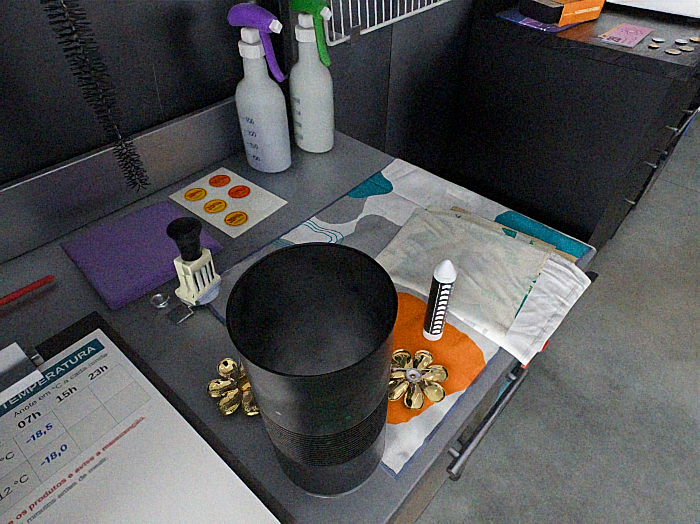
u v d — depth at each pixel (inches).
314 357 15.54
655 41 38.65
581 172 44.68
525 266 21.55
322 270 12.37
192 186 27.01
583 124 42.18
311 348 15.10
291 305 13.15
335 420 10.58
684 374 53.56
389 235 23.80
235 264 22.24
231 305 10.42
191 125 26.28
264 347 13.19
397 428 16.24
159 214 24.56
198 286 19.85
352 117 38.07
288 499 14.59
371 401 10.97
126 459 15.36
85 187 23.50
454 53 45.15
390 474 15.11
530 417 49.64
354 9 32.35
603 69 38.74
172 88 25.14
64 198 22.99
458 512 42.88
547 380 52.91
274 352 13.90
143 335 19.25
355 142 30.83
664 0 42.16
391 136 43.96
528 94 44.24
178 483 14.80
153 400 16.90
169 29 23.51
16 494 14.62
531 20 42.67
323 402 9.86
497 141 49.27
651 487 44.59
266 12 22.15
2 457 15.46
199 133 26.93
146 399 16.94
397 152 46.26
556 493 44.12
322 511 14.34
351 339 14.51
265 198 26.15
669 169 84.63
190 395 17.23
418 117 45.98
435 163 54.00
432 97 46.11
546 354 55.48
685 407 50.59
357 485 14.54
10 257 22.49
